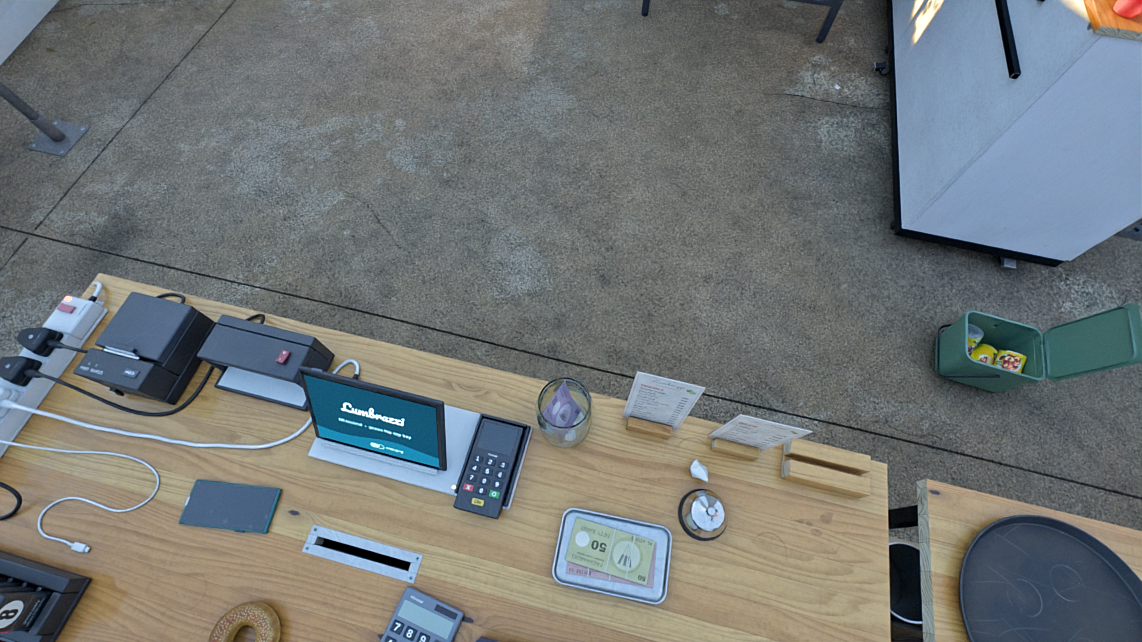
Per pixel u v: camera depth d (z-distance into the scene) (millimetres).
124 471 904
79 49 2493
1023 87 1458
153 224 2050
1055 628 816
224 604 817
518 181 2176
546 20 2645
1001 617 822
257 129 2282
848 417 1747
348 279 1953
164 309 936
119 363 889
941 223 1898
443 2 2696
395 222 2073
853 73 2505
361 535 865
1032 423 1748
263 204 2102
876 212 2133
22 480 895
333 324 1870
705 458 930
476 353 1829
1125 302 1963
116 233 2027
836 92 2444
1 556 807
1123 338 1462
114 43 2516
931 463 1684
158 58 2474
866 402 1772
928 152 1898
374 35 2572
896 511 1036
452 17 2644
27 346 931
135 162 2188
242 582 831
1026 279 2001
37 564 818
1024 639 809
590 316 1901
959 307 1941
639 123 2335
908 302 1948
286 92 2386
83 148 2218
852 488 873
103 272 1950
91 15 2606
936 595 839
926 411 1761
